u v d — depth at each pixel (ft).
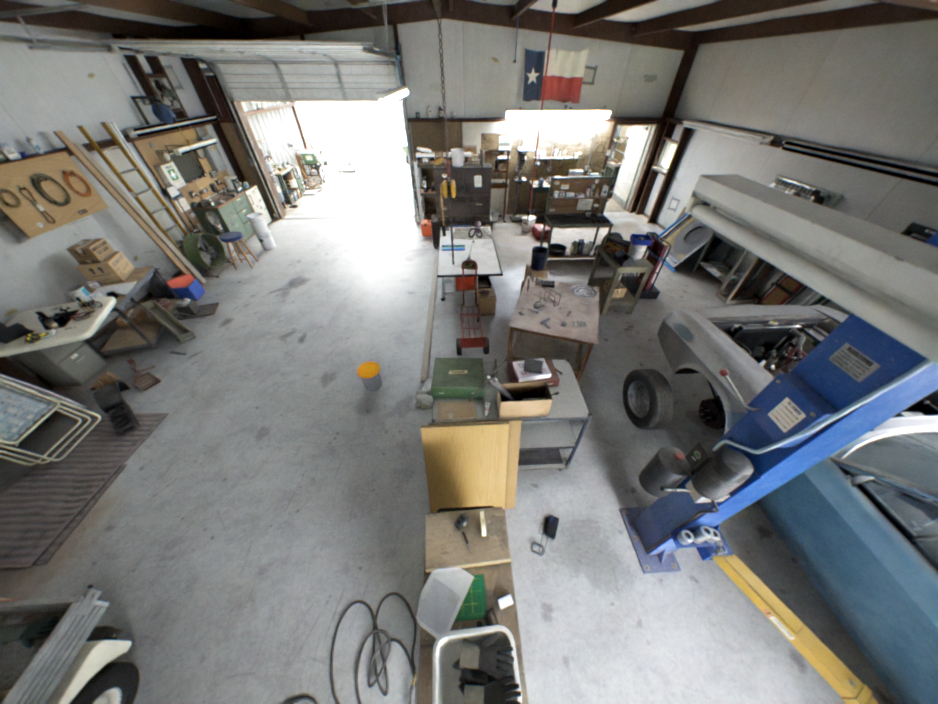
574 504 9.436
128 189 16.072
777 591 7.873
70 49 12.741
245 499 9.521
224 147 23.918
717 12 14.376
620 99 23.482
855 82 13.233
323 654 7.002
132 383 13.024
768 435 4.940
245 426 11.469
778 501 7.018
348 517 9.145
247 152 23.959
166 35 18.822
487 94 22.875
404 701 6.484
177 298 17.066
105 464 10.318
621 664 6.897
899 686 5.203
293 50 15.559
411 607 7.617
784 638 7.222
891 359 3.502
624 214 28.539
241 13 17.714
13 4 12.260
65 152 13.703
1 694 4.985
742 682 6.700
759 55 17.305
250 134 23.466
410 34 20.540
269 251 22.523
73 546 8.574
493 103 23.262
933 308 1.473
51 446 10.842
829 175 14.279
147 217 16.506
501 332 15.627
